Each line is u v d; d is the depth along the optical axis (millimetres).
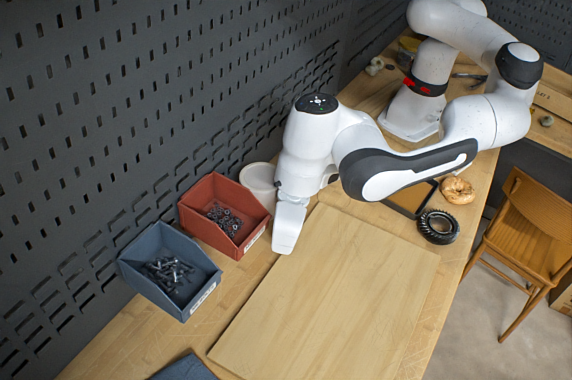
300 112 681
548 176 1966
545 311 1892
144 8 505
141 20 511
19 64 384
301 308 782
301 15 893
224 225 820
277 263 852
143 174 657
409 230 961
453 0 993
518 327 1824
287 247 778
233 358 699
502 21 1630
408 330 760
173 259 748
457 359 1702
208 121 760
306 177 742
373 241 911
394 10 1529
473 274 2043
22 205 463
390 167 657
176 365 682
